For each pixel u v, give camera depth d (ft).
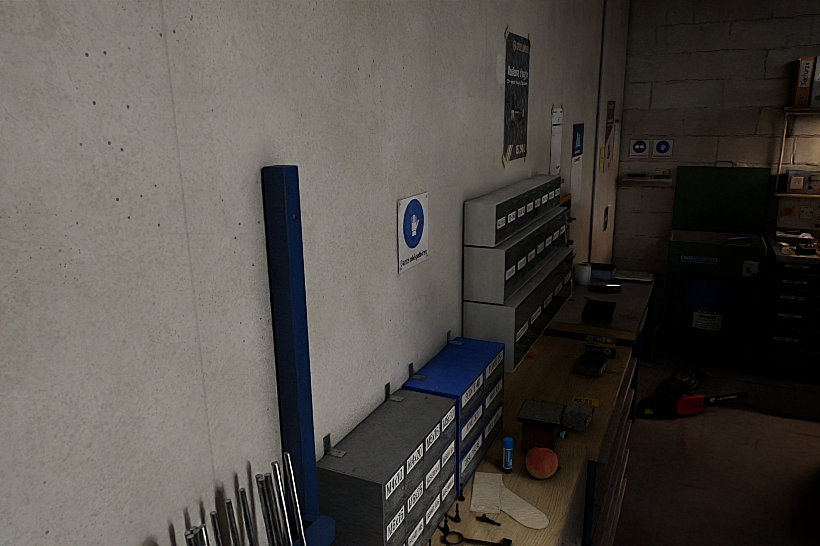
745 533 8.779
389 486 3.717
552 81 8.612
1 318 2.013
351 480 3.719
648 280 10.713
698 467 10.413
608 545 7.451
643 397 12.978
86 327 2.301
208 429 2.957
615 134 14.949
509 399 6.909
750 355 14.323
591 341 8.072
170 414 2.725
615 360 7.942
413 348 5.102
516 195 6.295
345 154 3.840
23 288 2.069
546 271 7.153
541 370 7.670
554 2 8.276
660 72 15.237
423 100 4.805
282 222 3.130
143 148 2.456
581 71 10.429
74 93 2.167
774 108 14.398
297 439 3.448
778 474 10.180
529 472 5.155
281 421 3.497
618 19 13.674
